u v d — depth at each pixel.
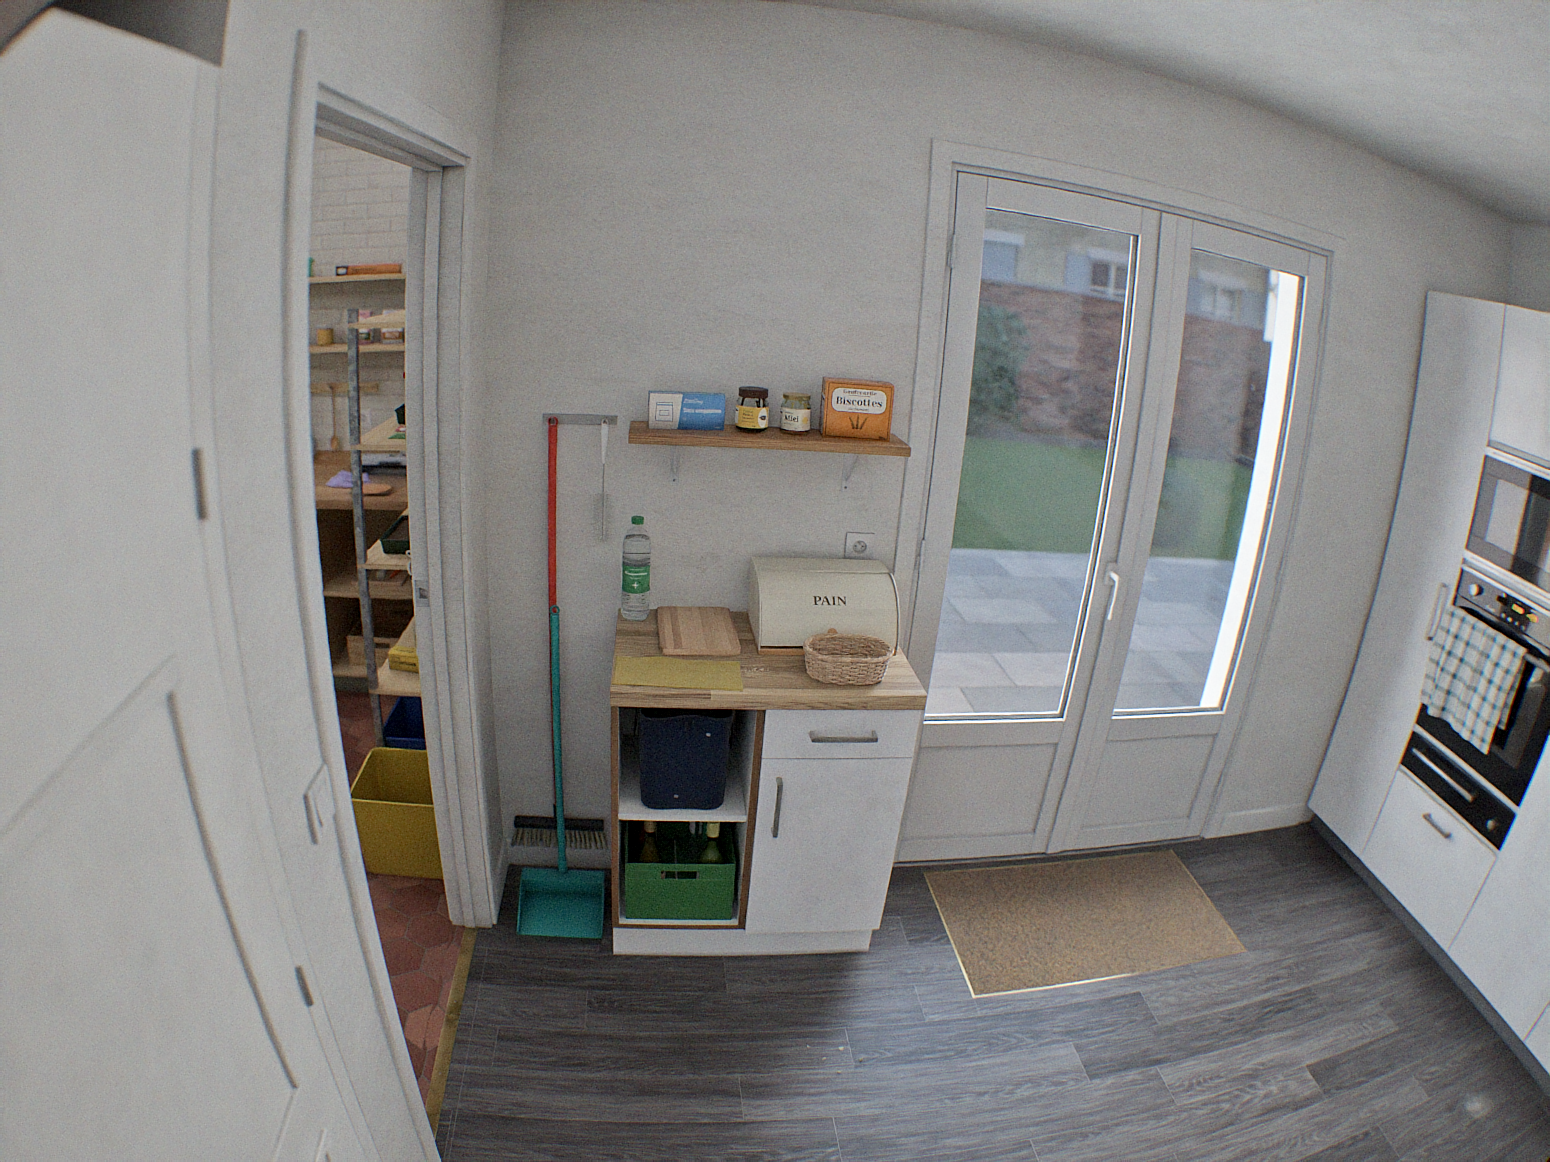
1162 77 2.047
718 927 2.320
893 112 2.072
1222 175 2.151
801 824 2.194
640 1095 1.895
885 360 2.295
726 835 2.509
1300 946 2.309
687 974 2.324
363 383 3.780
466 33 1.586
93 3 0.606
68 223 0.478
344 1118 1.040
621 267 2.171
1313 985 2.125
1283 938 2.359
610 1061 1.994
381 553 2.692
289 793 0.990
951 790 2.784
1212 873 2.736
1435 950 2.116
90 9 0.608
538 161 2.061
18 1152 0.355
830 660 2.064
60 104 0.429
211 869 0.757
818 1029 2.139
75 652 0.542
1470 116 1.396
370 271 3.516
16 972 0.416
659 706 2.026
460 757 2.232
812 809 2.181
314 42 0.836
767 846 2.211
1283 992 2.122
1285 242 2.224
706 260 2.180
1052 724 2.712
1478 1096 1.502
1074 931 2.500
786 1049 2.068
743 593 2.488
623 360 2.252
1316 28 1.304
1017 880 2.761
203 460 0.741
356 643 3.673
